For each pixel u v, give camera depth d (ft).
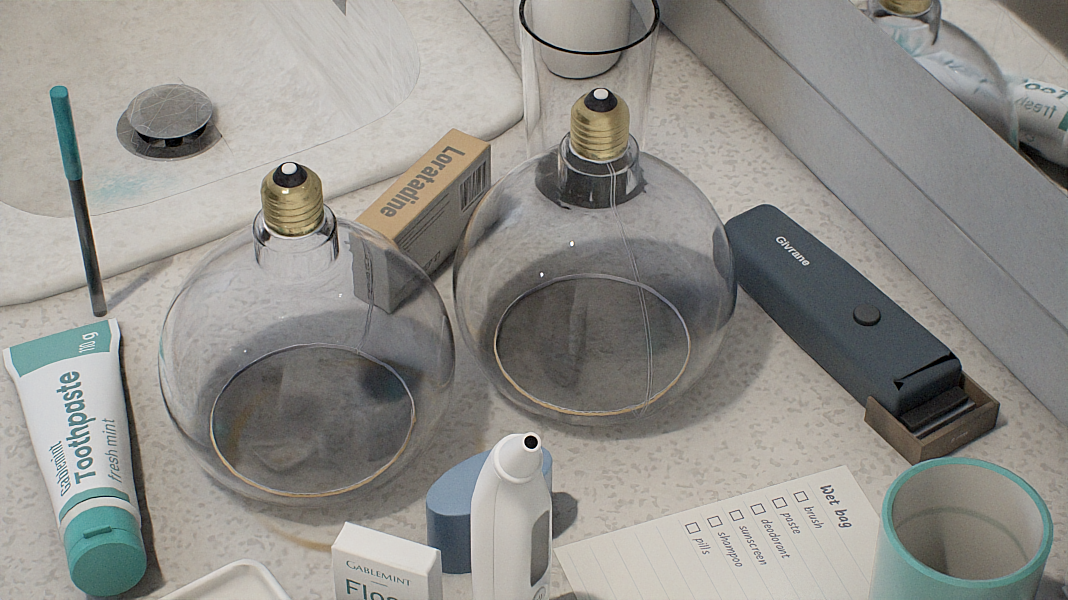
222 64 4.582
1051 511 3.226
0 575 3.129
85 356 3.387
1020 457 3.303
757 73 3.837
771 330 3.496
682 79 3.960
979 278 3.428
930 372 3.301
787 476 3.273
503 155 3.804
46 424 3.260
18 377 3.384
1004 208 3.299
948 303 3.536
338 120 4.390
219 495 3.240
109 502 3.083
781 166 3.787
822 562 3.153
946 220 3.459
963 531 2.986
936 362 3.309
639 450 3.309
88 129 4.444
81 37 4.648
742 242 3.508
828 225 3.678
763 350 3.464
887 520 2.822
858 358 3.324
